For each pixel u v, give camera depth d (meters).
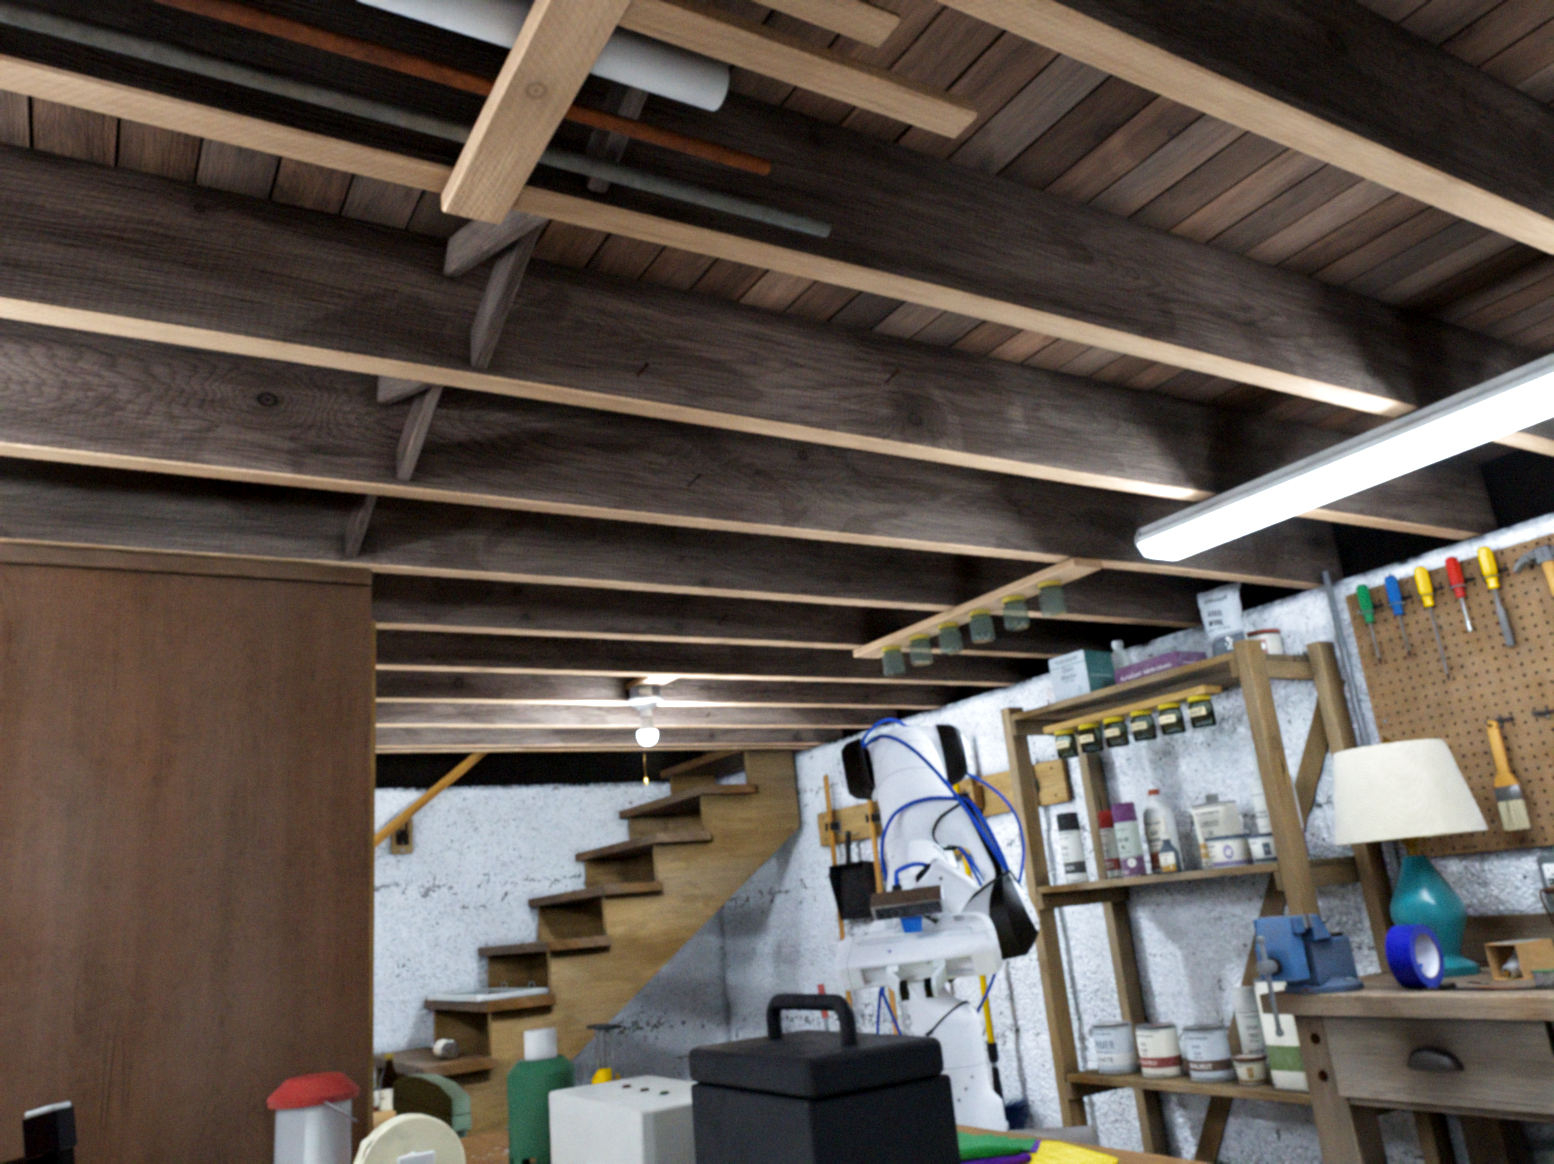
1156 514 2.767
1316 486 2.056
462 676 3.451
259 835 1.765
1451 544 2.869
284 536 2.107
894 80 1.038
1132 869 3.131
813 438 1.788
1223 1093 2.782
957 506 2.437
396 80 1.088
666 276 1.670
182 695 1.768
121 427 1.637
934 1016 1.892
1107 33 0.997
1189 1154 3.284
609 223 1.197
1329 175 1.579
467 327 1.506
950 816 1.672
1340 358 1.823
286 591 1.891
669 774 5.670
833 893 4.727
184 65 0.933
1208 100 1.095
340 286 1.433
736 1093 0.955
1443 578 2.744
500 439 1.937
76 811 1.654
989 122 1.405
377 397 1.836
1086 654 3.408
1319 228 1.710
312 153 1.050
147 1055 1.613
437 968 4.976
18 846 1.607
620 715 4.121
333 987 1.756
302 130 1.024
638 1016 5.372
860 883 4.638
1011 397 2.013
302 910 1.766
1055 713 3.438
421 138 1.084
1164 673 3.019
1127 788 3.569
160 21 0.985
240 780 1.774
